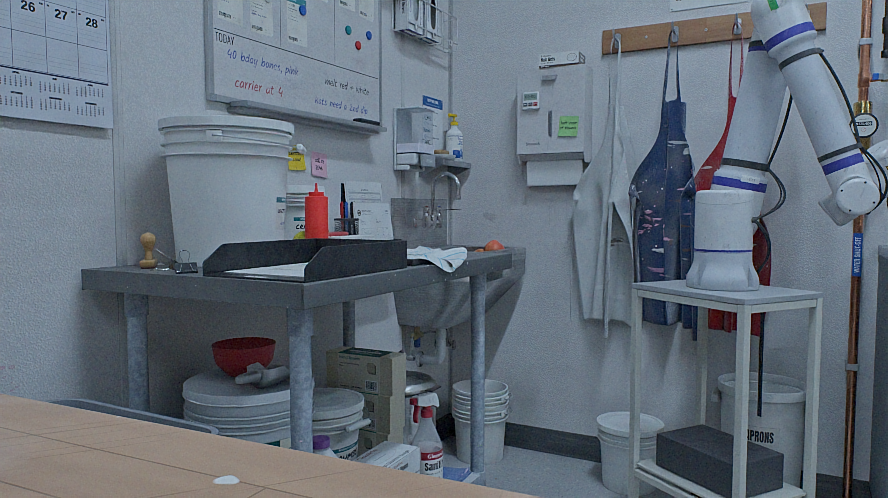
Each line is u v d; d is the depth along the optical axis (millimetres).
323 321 2167
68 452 263
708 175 2366
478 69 2818
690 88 2422
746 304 1690
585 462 2659
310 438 1233
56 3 1350
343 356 1988
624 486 2353
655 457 2127
